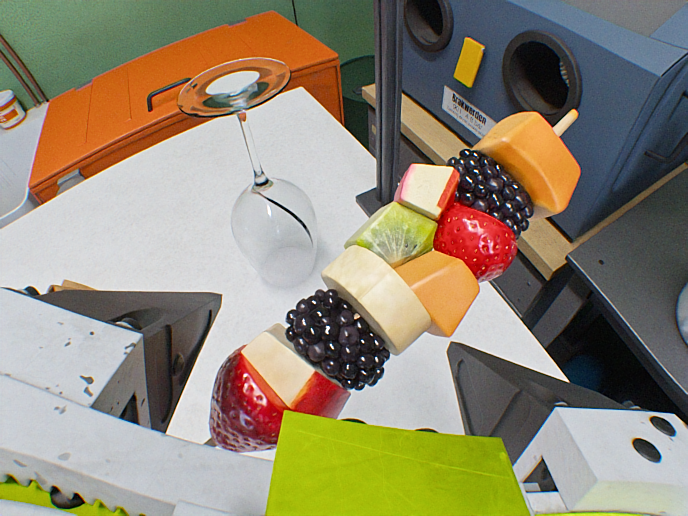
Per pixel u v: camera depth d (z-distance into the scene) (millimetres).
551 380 98
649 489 52
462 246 112
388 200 473
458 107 692
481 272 115
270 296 432
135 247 493
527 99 530
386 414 346
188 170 578
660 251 462
